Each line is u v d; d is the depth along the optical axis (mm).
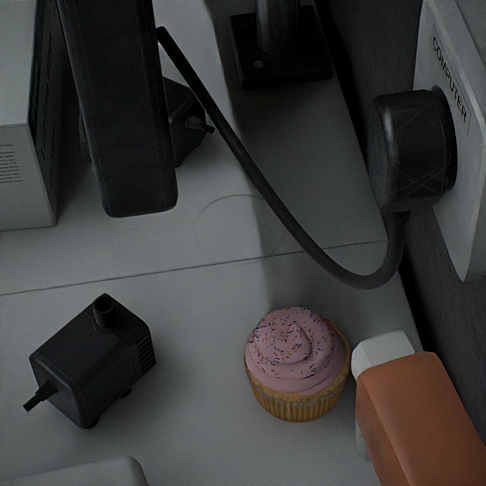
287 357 596
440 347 667
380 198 420
